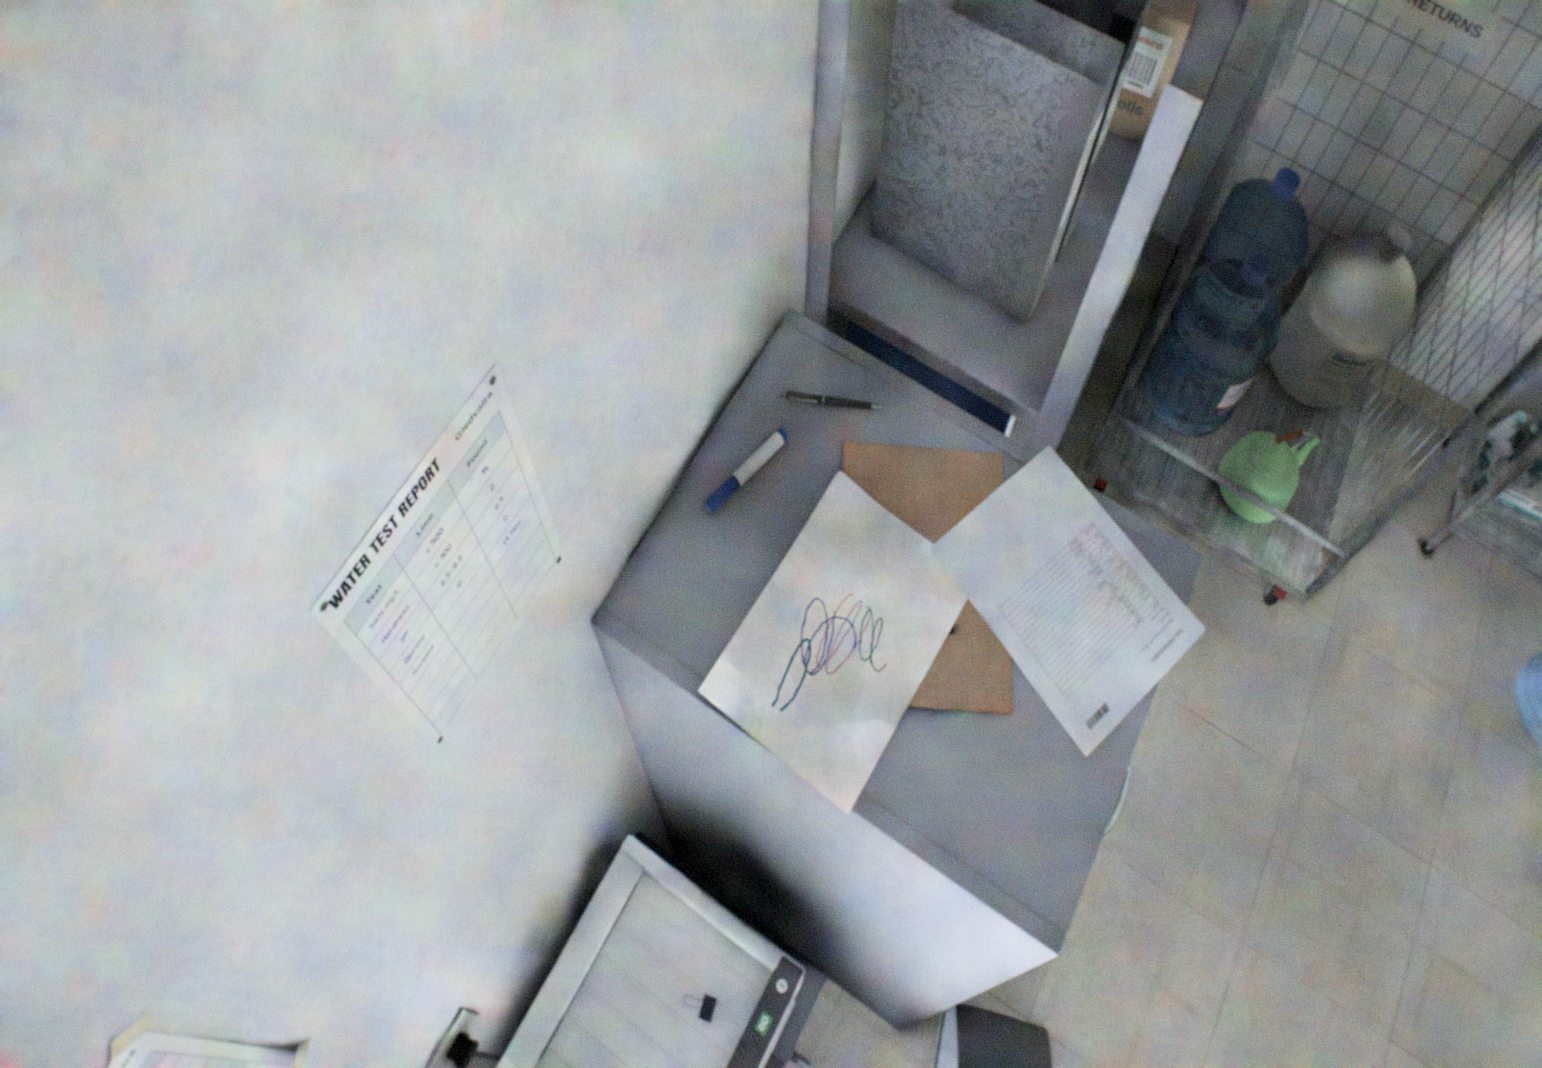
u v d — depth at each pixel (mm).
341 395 597
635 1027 1468
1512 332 2518
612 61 714
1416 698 2488
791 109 1058
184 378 482
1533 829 2342
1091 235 1393
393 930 989
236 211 470
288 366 546
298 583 632
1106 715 1095
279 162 481
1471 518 2489
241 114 449
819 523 1187
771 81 981
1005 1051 2053
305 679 681
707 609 1141
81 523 457
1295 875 2296
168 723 569
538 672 1065
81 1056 607
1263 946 2227
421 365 659
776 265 1222
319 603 657
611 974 1501
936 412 1261
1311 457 2596
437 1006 1202
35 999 548
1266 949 2224
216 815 647
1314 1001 2175
